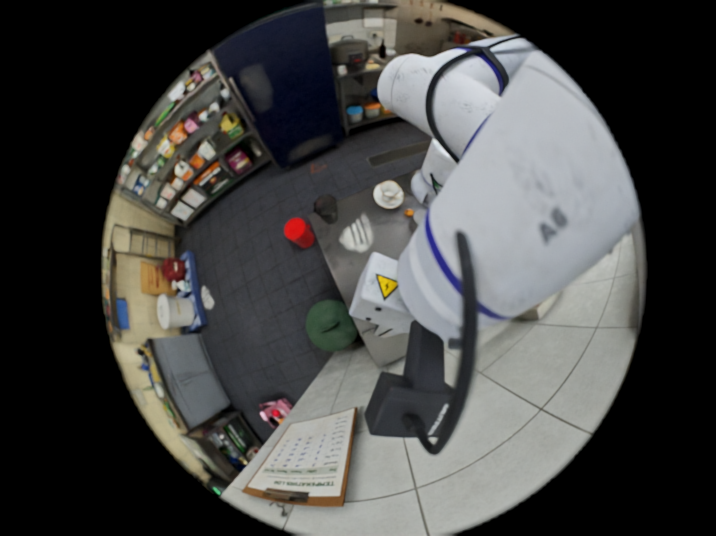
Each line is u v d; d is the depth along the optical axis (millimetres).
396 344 644
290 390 1397
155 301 1035
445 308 107
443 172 517
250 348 1448
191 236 1621
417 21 574
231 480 422
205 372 1263
